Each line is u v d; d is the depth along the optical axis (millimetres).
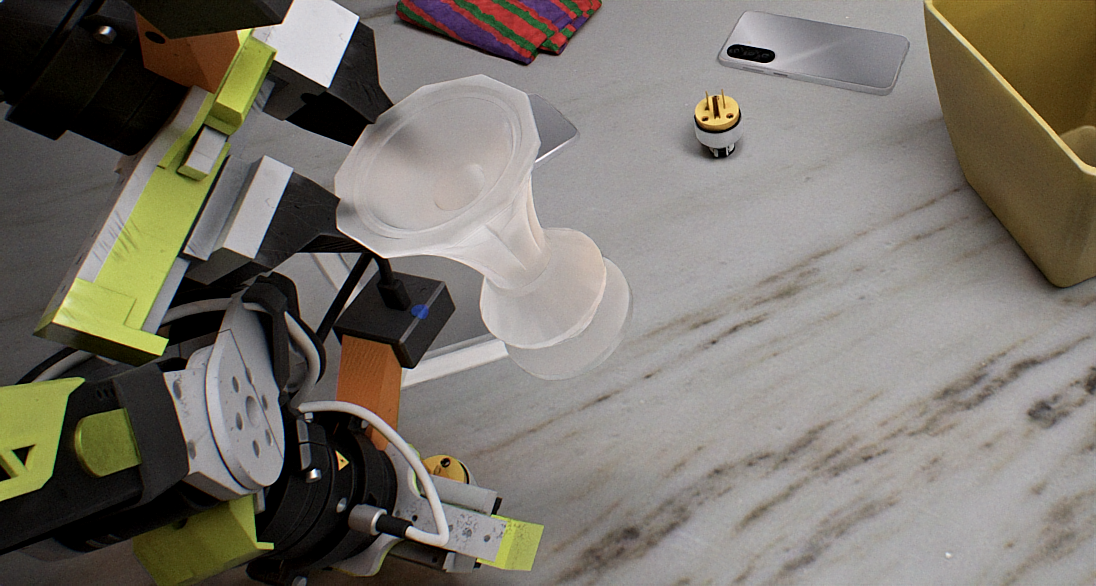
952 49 618
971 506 554
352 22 384
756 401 612
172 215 319
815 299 666
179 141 318
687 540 551
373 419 445
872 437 589
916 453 579
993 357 624
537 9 886
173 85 318
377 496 436
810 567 535
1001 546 537
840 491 566
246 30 338
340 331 467
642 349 646
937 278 672
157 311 310
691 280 685
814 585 528
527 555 460
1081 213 548
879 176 746
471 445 603
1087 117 763
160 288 309
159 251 312
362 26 390
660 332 655
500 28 878
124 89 310
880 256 689
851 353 633
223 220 330
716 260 696
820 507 559
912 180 740
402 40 913
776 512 559
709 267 692
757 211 728
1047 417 591
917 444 584
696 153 777
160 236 314
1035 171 576
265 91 363
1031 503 553
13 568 565
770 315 659
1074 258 599
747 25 882
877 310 656
